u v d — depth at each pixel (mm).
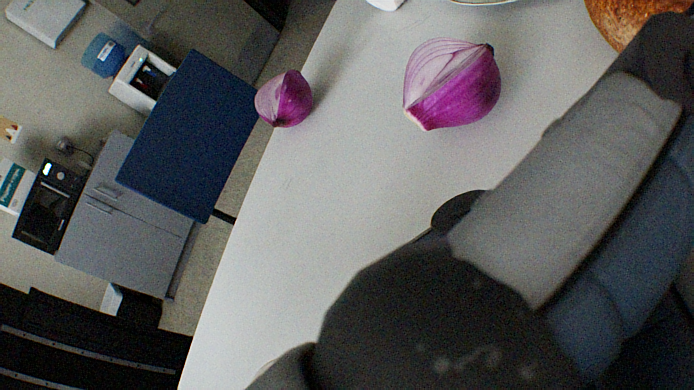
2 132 1496
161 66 2029
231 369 297
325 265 279
